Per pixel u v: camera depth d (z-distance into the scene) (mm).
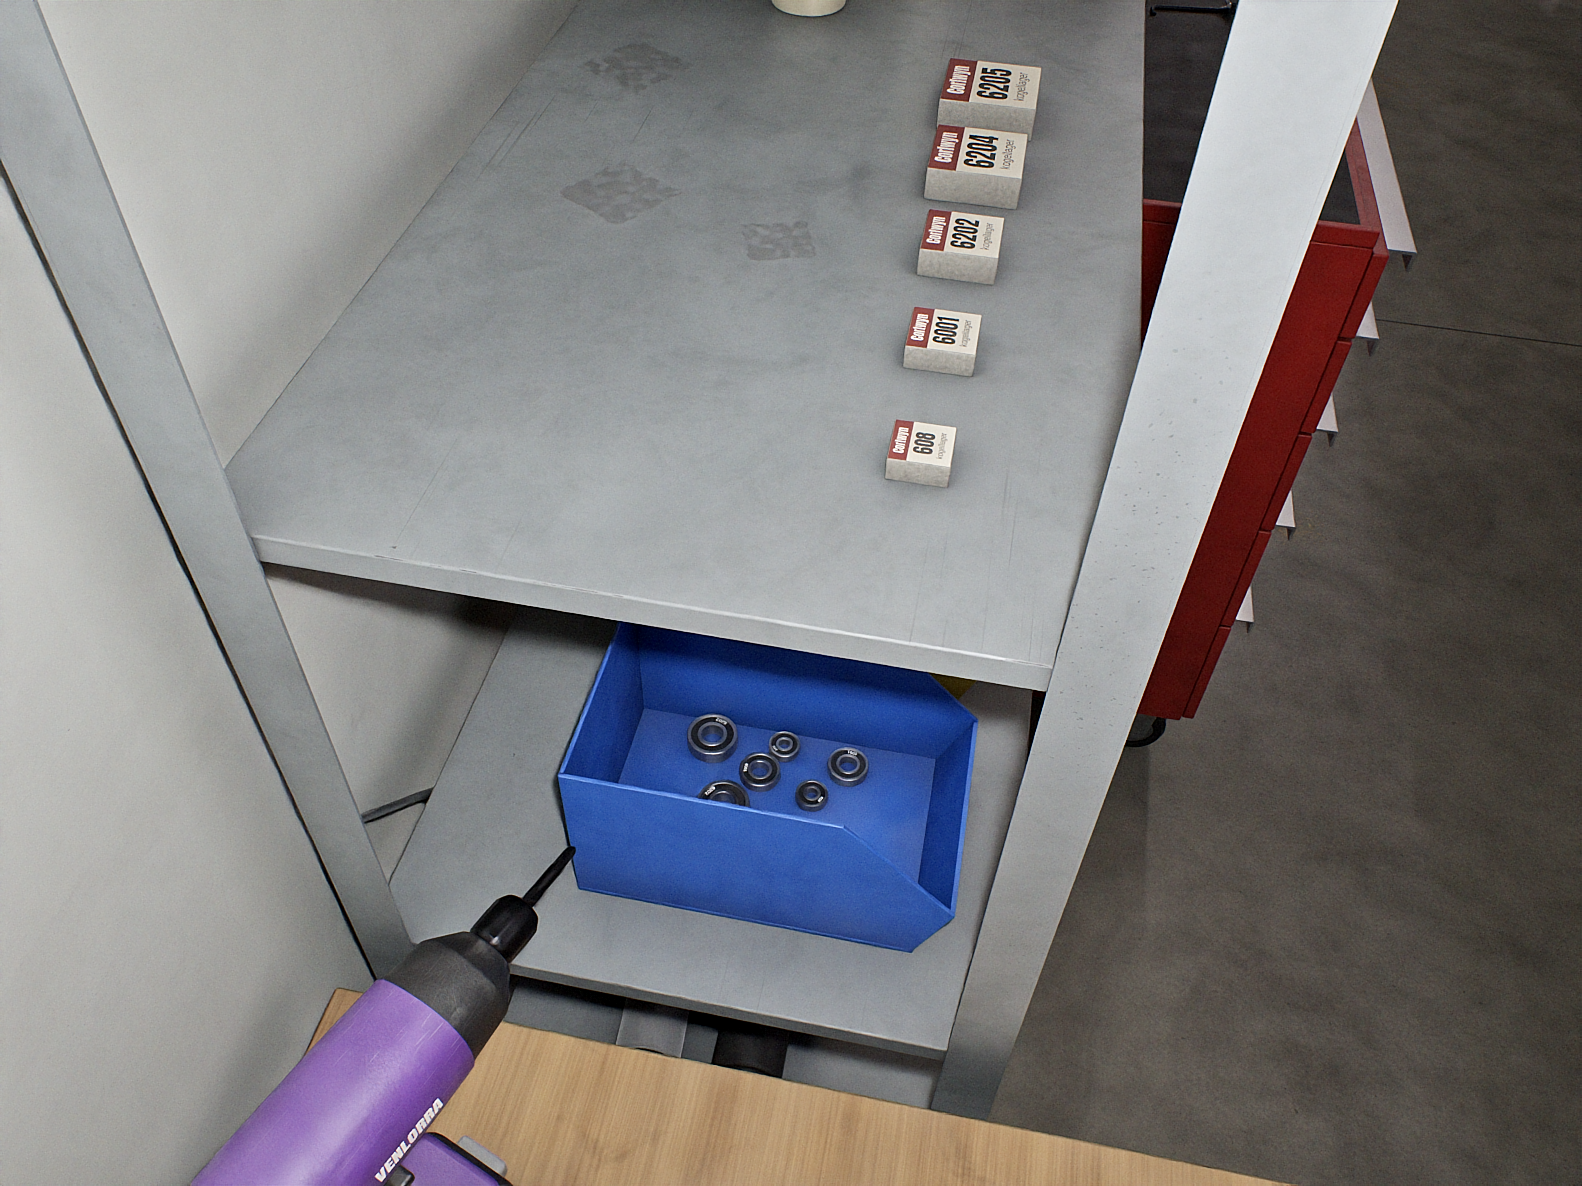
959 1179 695
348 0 656
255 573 539
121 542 545
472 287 652
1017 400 600
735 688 868
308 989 796
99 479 525
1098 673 481
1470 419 2609
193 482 504
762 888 764
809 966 779
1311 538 2356
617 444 571
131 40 502
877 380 608
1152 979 1749
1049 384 609
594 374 605
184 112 541
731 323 636
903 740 874
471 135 832
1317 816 1938
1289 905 1832
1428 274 2977
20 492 481
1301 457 1503
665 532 533
